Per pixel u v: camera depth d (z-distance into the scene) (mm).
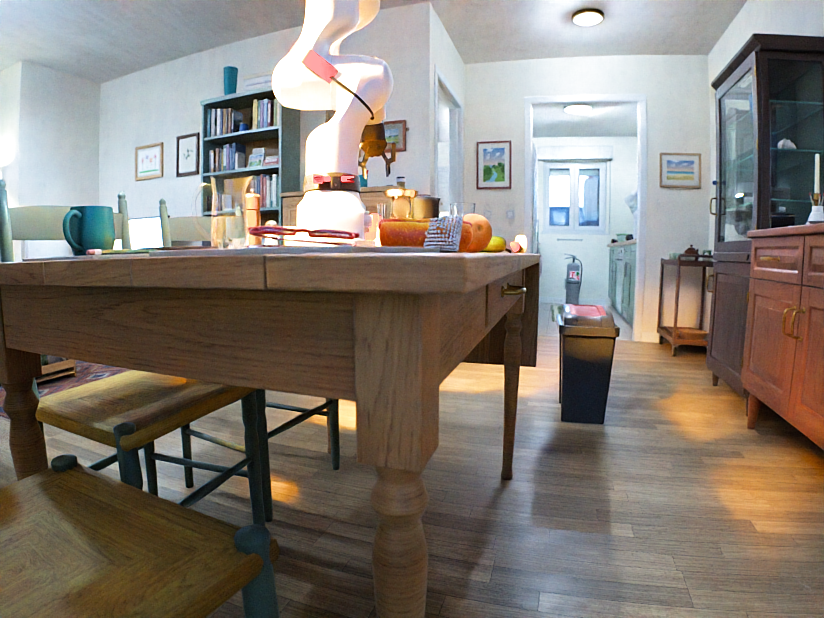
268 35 3516
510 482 1559
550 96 4048
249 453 1139
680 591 959
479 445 1880
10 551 407
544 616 927
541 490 1496
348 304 409
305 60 858
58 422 814
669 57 3678
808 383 1332
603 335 1981
